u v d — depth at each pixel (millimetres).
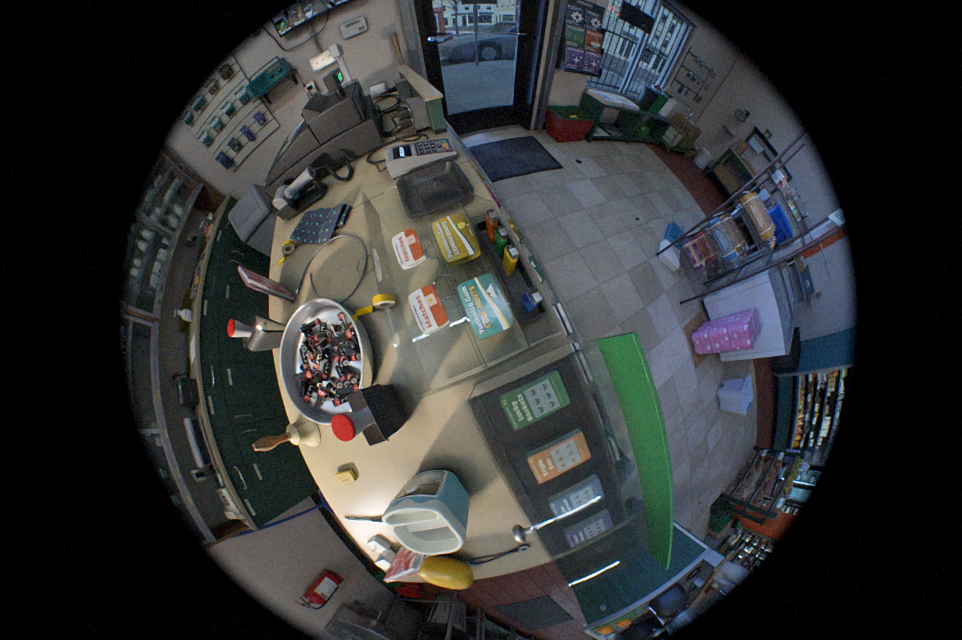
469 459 312
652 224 1468
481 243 378
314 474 288
